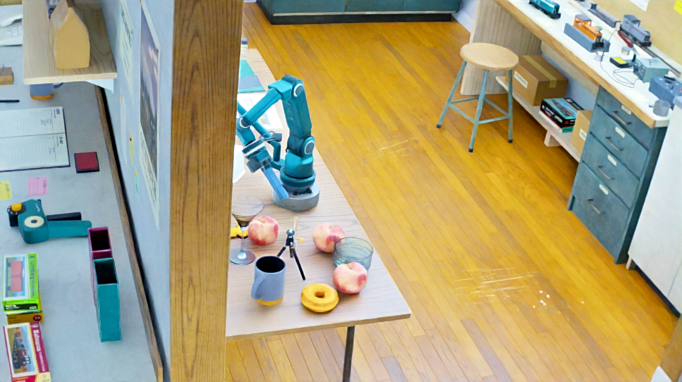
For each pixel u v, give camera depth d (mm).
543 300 3860
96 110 3032
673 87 3845
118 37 2476
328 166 4642
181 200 1655
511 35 5393
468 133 5104
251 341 3470
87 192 2605
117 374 1995
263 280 2429
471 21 6418
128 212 2544
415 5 6344
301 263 2654
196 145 1602
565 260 4132
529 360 3520
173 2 1453
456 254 4093
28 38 2722
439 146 4939
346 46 5986
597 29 4300
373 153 4801
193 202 1665
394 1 6275
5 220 2444
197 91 1545
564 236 4303
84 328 2112
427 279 3914
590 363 3531
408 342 3553
